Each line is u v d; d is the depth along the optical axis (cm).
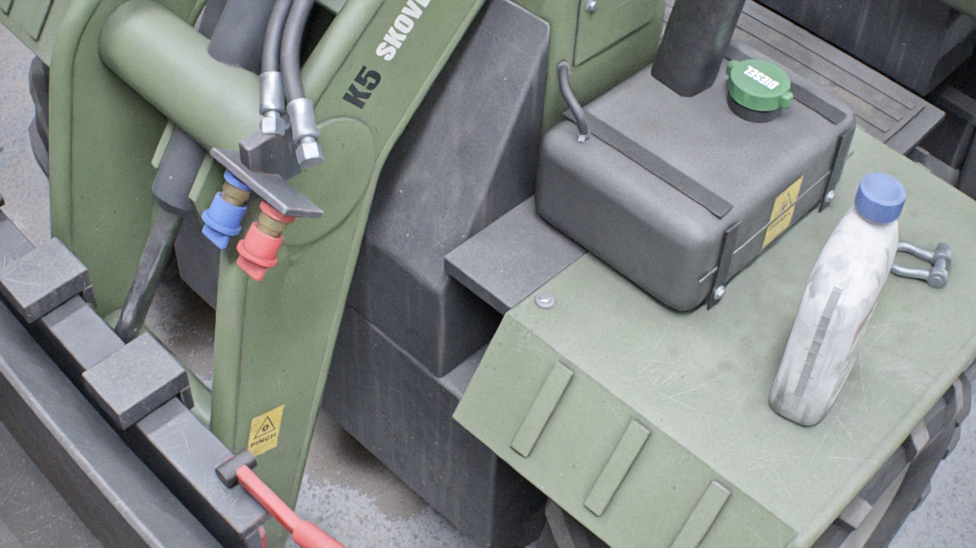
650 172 119.8
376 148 120.3
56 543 167.9
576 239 127.4
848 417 115.4
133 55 124.4
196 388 145.5
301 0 106.7
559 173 123.6
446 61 121.1
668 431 113.4
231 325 118.0
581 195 122.8
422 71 119.1
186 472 118.7
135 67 124.3
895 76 186.1
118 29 126.1
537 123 126.9
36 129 193.6
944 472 193.8
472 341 142.2
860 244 103.8
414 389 147.4
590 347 119.9
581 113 119.6
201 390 145.5
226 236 108.1
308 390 134.6
